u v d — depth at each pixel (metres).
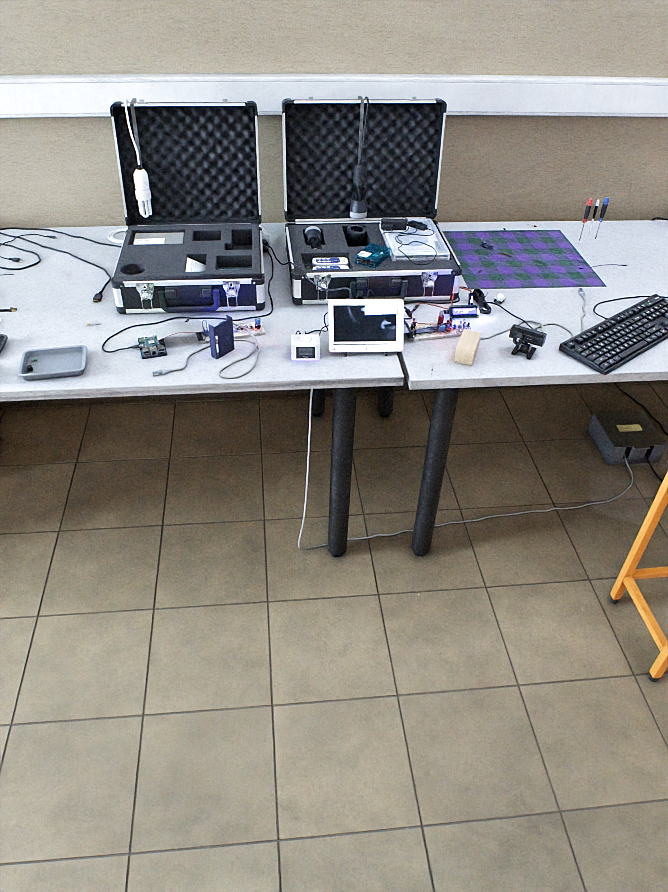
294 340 1.672
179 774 1.665
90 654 1.904
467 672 1.894
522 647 1.958
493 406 2.800
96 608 2.019
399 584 2.115
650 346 1.772
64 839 1.546
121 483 2.412
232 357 1.699
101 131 2.105
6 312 1.833
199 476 2.449
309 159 2.016
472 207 2.385
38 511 2.302
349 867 1.521
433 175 2.083
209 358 1.694
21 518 2.276
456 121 2.191
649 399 2.866
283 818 1.596
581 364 1.718
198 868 1.511
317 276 1.837
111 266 2.043
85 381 1.610
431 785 1.661
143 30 1.941
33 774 1.653
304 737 1.744
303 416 2.719
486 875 1.515
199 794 1.631
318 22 1.973
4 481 2.404
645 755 1.728
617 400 2.854
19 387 1.586
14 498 2.343
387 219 2.012
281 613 2.024
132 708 1.789
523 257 2.159
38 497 2.350
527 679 1.882
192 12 1.925
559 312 1.908
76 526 2.256
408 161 2.056
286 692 1.836
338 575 2.135
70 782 1.642
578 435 2.676
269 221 2.346
